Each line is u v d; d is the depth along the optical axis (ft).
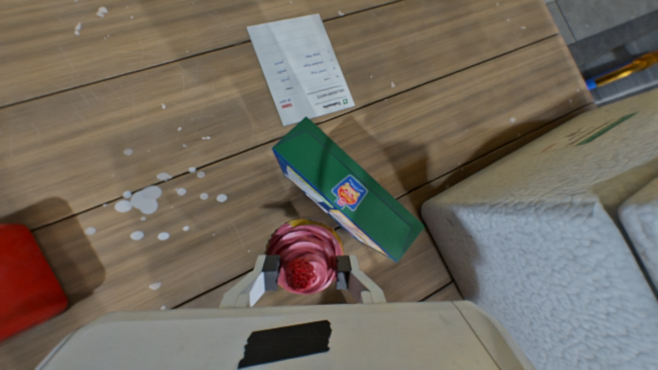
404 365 0.301
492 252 0.705
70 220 0.788
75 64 0.847
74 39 0.856
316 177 0.538
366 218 0.548
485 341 0.338
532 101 1.236
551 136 1.082
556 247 0.508
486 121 1.164
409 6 1.159
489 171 1.001
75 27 0.862
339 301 0.924
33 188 0.779
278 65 0.988
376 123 1.047
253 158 0.927
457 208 0.786
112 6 0.895
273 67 0.983
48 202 0.782
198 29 0.947
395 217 0.561
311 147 0.543
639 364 0.460
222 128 0.918
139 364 0.276
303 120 0.548
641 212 0.358
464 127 1.134
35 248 0.741
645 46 1.606
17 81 0.807
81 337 0.297
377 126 1.047
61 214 0.785
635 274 0.408
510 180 0.756
